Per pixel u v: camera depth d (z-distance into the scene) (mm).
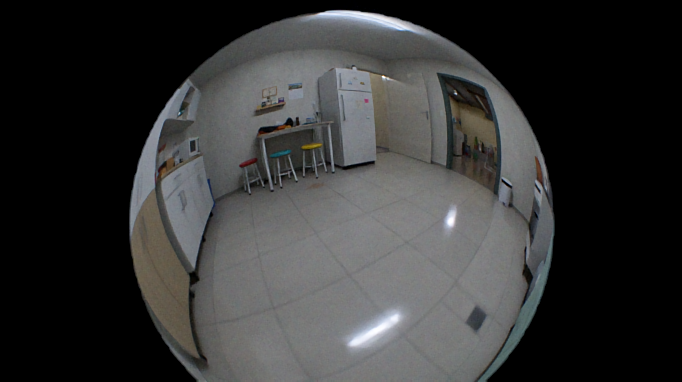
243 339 534
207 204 1410
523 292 286
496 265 705
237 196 2089
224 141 1756
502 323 294
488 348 219
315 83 1966
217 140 1663
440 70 1150
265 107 1758
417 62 1420
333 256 1025
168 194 481
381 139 3771
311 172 2475
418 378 332
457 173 2309
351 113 1959
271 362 456
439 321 570
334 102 1870
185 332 233
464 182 1960
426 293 726
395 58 1729
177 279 469
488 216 1198
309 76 1823
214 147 1690
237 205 1817
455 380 178
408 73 1808
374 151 2465
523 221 971
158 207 374
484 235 988
